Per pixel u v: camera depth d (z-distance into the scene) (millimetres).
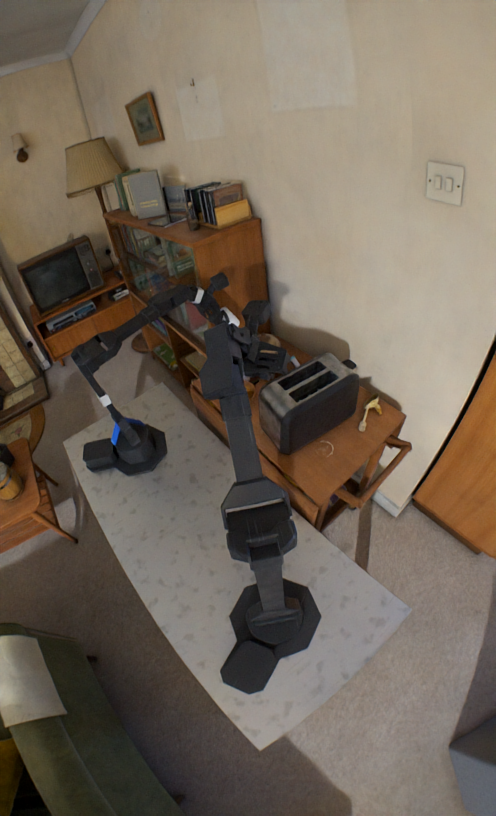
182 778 426
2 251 2253
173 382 2201
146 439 988
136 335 2714
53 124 2028
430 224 605
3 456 1223
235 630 549
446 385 747
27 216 2257
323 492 725
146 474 968
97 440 1046
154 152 1526
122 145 1817
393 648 723
